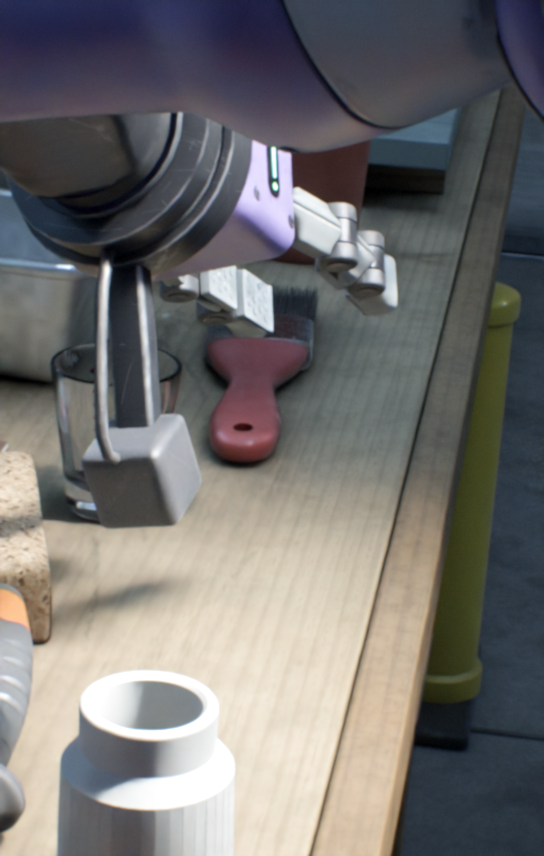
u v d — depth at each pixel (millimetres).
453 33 342
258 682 678
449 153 1261
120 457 544
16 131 524
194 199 549
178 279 643
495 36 341
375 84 356
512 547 2988
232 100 373
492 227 1251
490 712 2508
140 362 556
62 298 908
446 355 1012
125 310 559
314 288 1047
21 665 628
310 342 974
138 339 557
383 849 604
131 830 456
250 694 670
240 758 630
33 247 1011
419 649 712
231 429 859
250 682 678
